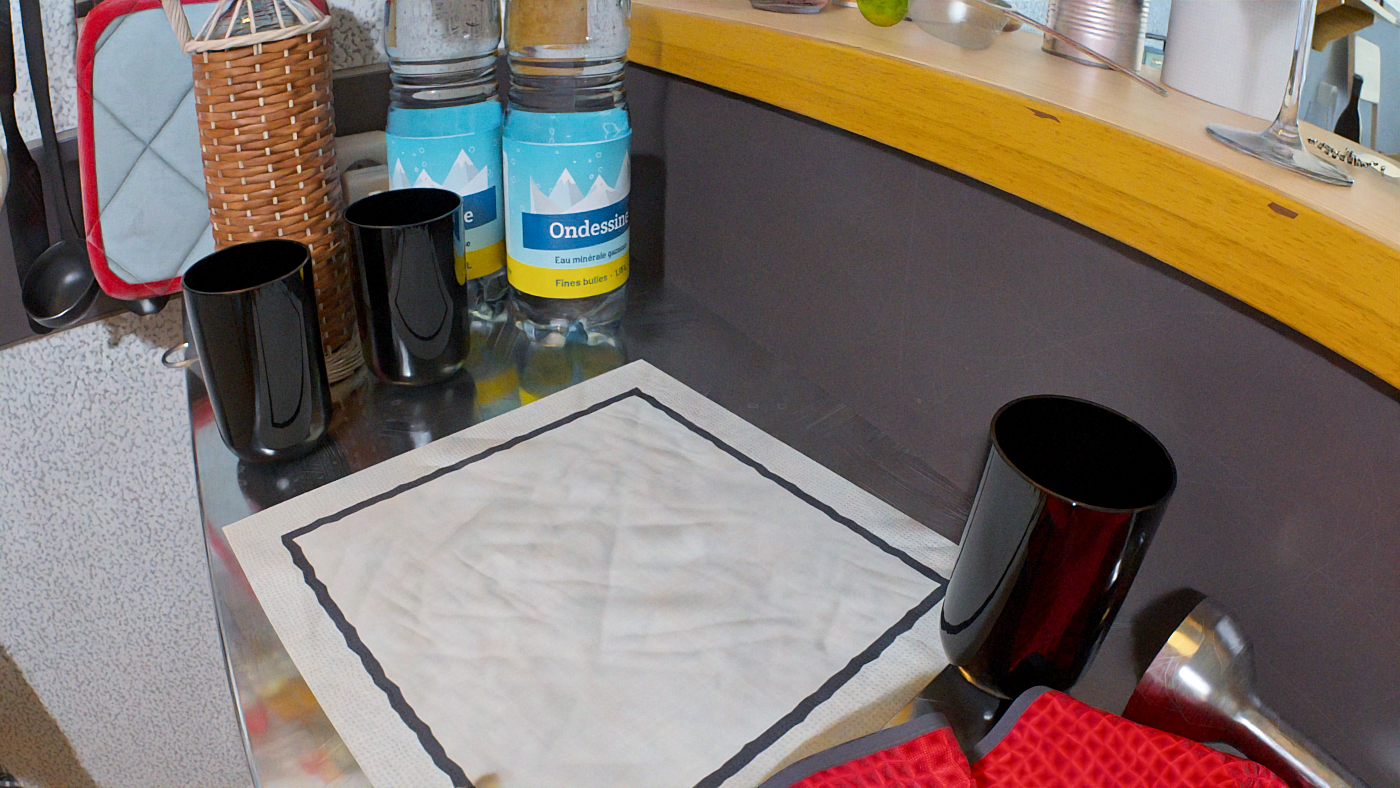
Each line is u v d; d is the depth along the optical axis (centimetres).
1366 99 196.2
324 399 43.5
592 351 56.1
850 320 49.4
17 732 68.8
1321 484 26.5
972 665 31.0
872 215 45.6
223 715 85.6
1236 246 26.6
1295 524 27.8
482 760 28.7
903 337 46.0
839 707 31.9
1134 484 30.3
